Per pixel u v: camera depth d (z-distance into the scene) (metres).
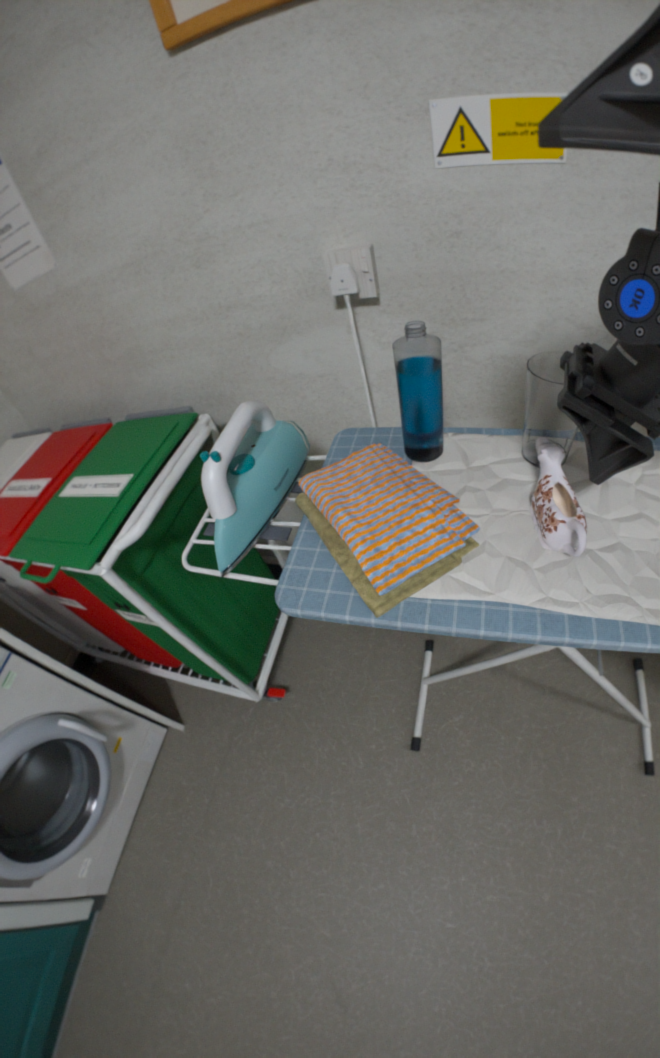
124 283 0.712
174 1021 0.702
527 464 0.522
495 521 0.472
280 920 0.872
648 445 0.292
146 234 0.619
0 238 0.628
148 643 1.134
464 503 0.500
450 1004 0.674
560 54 0.294
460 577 0.433
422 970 0.742
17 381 1.008
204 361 0.852
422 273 0.605
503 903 0.809
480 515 0.483
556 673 1.162
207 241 0.621
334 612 0.439
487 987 0.684
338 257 0.585
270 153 0.484
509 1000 0.652
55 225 0.608
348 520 0.471
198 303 0.732
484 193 0.477
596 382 0.274
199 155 0.494
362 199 0.525
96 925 0.887
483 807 0.974
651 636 0.344
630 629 0.354
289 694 1.301
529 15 0.263
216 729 1.264
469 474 0.531
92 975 0.785
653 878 0.743
